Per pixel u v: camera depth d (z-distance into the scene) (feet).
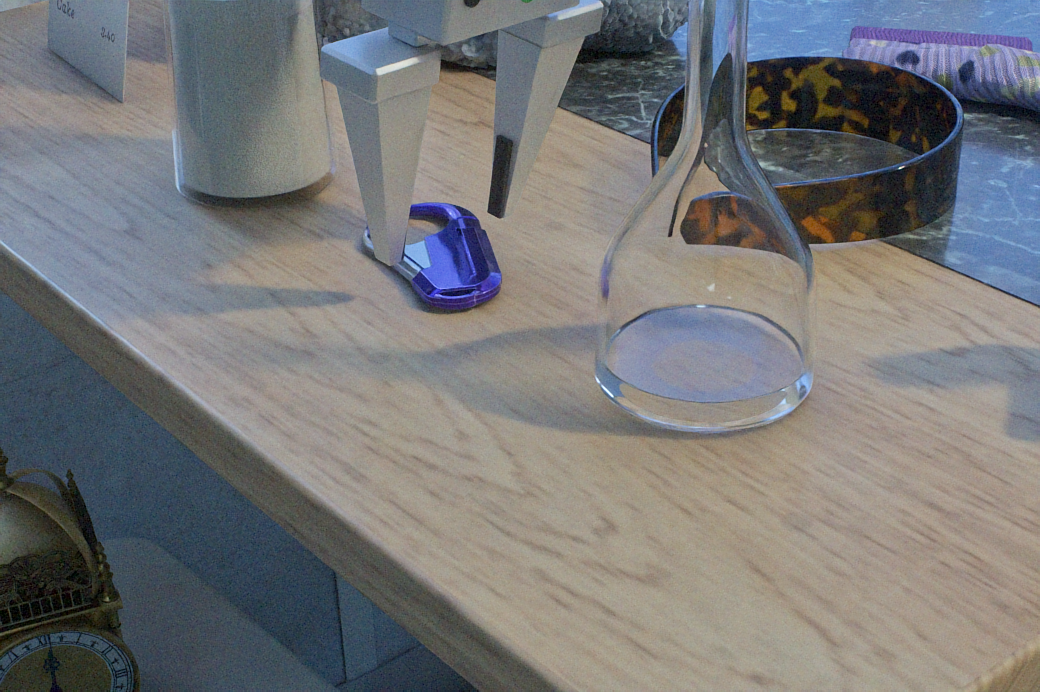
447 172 2.216
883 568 1.423
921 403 1.665
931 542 1.455
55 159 2.292
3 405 3.531
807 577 1.415
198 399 1.704
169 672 2.733
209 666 2.745
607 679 1.304
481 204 2.120
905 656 1.319
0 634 2.338
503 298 1.888
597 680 1.303
